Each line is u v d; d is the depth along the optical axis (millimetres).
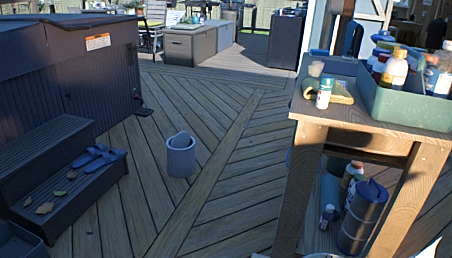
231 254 1249
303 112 731
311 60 1334
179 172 1731
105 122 2229
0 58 1249
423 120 652
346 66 1242
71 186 1358
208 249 1269
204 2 8231
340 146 849
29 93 1494
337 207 1181
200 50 4431
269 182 1751
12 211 1162
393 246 839
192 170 1781
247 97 3167
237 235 1354
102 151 1639
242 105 2936
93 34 1872
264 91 3386
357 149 834
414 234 1355
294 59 4239
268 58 4369
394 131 653
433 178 696
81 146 1632
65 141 1474
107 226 1357
